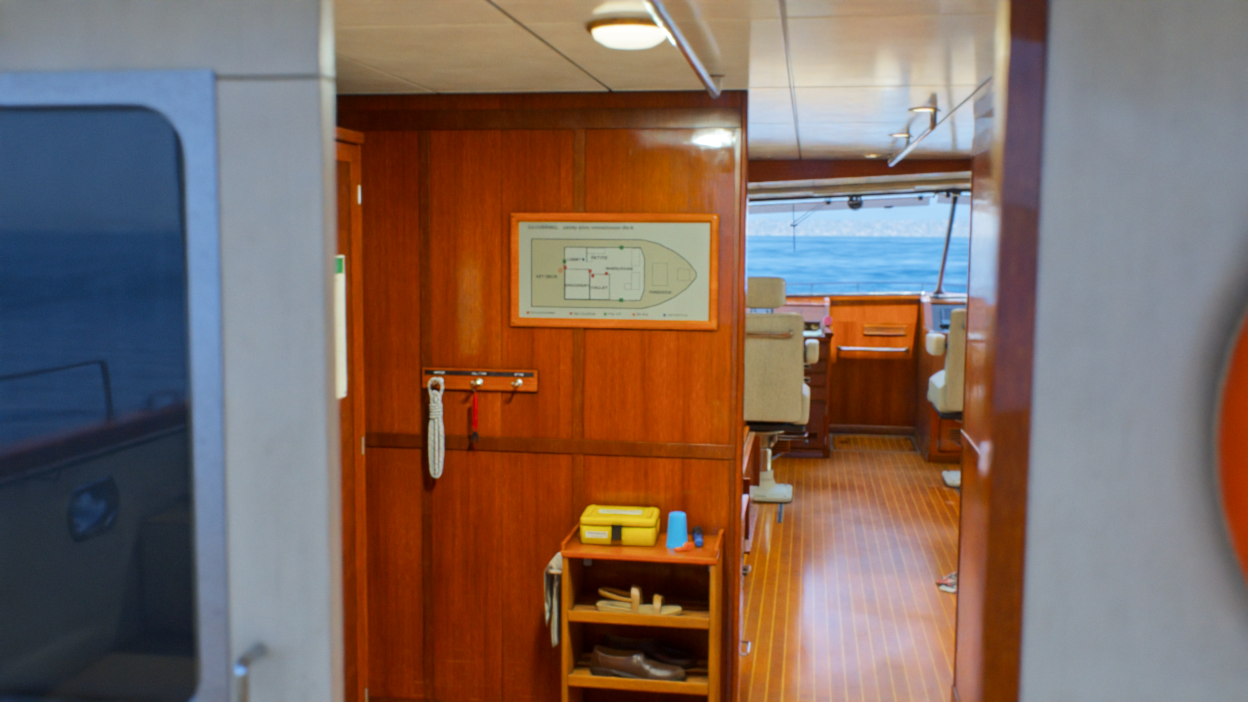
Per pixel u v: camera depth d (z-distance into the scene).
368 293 3.816
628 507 3.705
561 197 3.686
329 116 1.293
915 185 7.821
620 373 3.709
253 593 1.338
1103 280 1.205
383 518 3.881
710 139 3.596
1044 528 1.238
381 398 3.843
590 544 3.585
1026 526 1.235
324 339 1.297
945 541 6.277
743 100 3.562
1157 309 1.200
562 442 3.754
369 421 3.857
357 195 3.330
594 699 3.825
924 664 4.471
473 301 3.763
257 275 1.301
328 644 1.330
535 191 3.697
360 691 3.439
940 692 4.198
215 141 1.292
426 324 3.790
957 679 3.995
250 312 1.306
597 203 3.670
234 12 1.276
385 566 3.896
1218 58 1.168
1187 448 1.208
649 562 3.753
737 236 3.607
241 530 1.333
